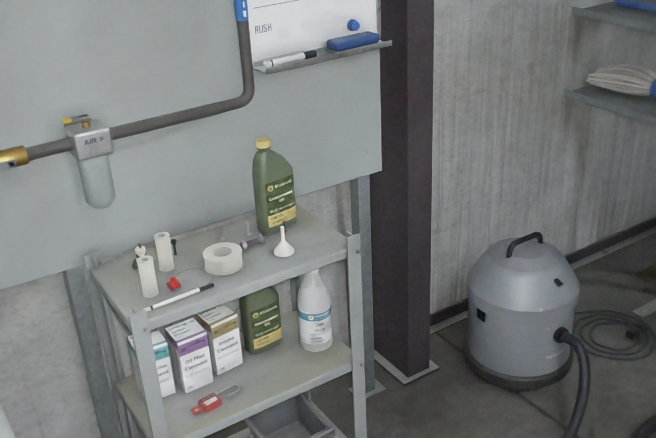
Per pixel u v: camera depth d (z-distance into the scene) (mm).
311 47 1928
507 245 2457
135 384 1949
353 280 1876
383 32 2167
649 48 2971
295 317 2174
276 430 2245
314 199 2365
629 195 3262
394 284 2504
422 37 2111
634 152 3166
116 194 1804
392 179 2340
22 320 1996
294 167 2048
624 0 2590
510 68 2610
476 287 2438
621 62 2921
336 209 2434
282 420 2245
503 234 2909
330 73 2001
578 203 3093
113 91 1711
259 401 1871
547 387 2544
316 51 1935
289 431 2244
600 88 2746
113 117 1733
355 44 1923
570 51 2741
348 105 2069
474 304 2453
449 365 2668
